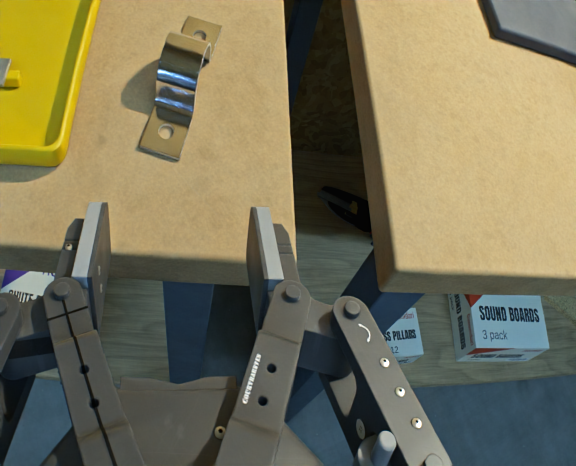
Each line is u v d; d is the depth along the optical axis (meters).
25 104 0.255
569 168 0.342
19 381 0.127
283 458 0.106
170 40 0.263
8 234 0.226
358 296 0.436
